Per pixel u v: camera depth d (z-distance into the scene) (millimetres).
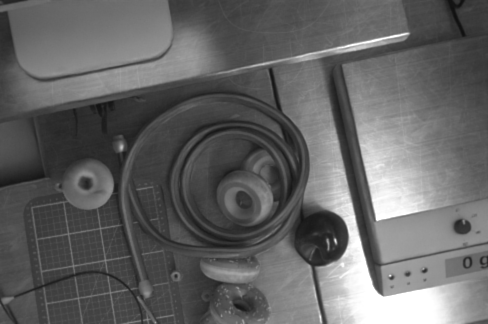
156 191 1218
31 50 860
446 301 1209
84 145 1226
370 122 1155
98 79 870
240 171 1171
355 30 875
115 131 1228
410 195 1147
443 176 1149
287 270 1212
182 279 1210
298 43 873
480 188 1148
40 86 869
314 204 1220
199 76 871
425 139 1153
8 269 1211
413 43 1239
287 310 1207
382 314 1207
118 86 869
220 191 1179
